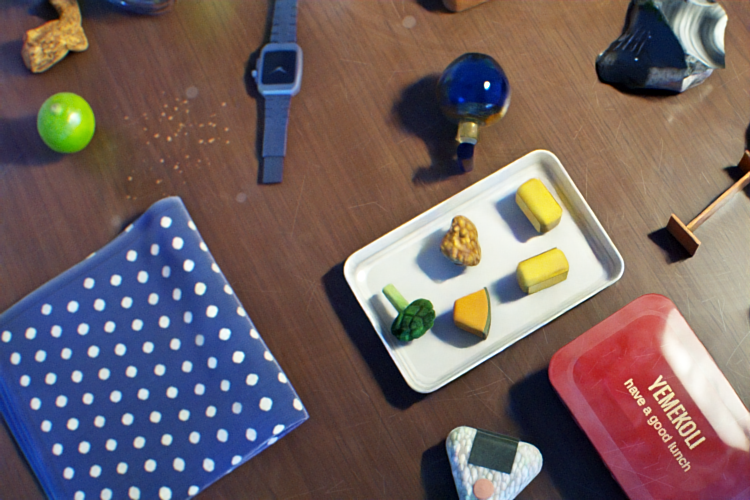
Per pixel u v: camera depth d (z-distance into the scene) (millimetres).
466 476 835
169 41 927
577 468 880
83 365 847
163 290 865
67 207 882
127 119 906
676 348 857
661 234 933
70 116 843
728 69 977
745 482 839
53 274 867
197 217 893
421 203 917
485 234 913
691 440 840
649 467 833
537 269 878
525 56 958
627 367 848
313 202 907
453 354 887
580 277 913
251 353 854
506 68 954
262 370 852
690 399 847
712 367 860
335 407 870
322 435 863
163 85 916
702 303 923
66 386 841
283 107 917
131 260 869
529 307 903
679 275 926
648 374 848
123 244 872
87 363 848
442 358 885
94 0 928
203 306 853
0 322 844
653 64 936
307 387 871
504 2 969
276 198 904
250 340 859
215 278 866
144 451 838
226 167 905
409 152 926
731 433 846
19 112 896
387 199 914
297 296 887
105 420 839
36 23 917
